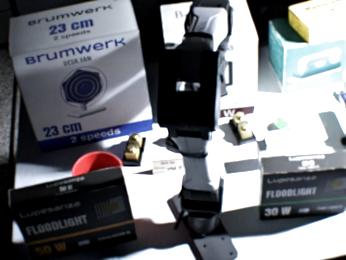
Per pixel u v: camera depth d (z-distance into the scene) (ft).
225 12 3.408
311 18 4.453
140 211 4.100
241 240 3.820
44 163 4.544
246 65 4.319
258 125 4.580
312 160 3.616
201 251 3.757
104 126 4.549
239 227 3.899
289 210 3.838
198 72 3.014
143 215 4.071
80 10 4.277
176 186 4.229
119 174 3.575
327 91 4.770
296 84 4.744
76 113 4.411
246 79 4.410
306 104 4.687
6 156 8.159
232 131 4.552
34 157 4.604
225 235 3.826
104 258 3.841
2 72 9.607
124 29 4.028
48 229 3.665
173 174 4.316
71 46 4.007
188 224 3.894
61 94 4.266
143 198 4.183
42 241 3.736
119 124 4.562
